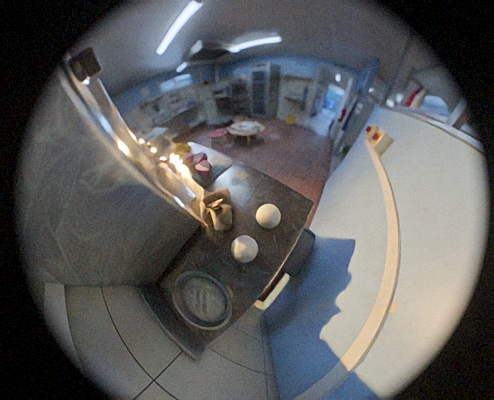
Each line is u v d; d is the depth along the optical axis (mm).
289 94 1831
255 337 240
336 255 381
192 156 427
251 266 255
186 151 526
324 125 2775
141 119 1172
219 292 212
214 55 598
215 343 137
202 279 228
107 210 54
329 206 823
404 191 101
